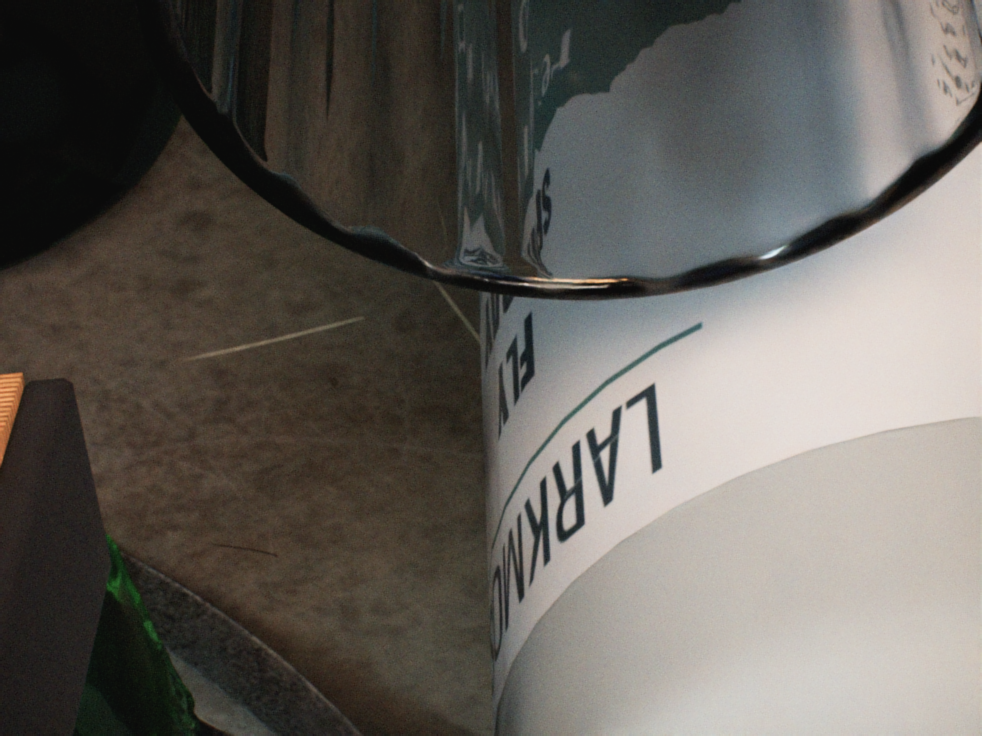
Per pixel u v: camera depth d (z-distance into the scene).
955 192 0.247
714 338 0.246
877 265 0.243
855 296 0.242
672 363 0.248
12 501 0.111
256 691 0.424
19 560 0.107
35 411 0.116
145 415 0.389
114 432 0.391
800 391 0.237
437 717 0.442
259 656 0.420
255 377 0.384
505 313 0.279
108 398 0.386
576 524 0.248
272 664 0.421
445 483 0.401
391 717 0.441
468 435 0.393
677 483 0.239
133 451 0.394
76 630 0.115
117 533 0.407
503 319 0.279
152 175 0.356
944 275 0.241
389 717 0.441
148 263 0.367
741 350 0.243
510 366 0.273
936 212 0.246
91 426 0.390
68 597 0.114
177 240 0.364
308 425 0.391
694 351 0.247
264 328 0.377
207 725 0.407
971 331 0.237
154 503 0.402
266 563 0.413
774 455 0.235
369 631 0.425
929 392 0.233
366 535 0.409
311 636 0.426
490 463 0.276
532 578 0.253
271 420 0.390
